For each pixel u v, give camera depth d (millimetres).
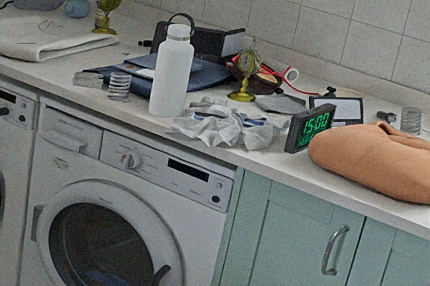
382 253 2336
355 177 2354
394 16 2862
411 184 2273
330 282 2441
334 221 2390
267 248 2535
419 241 2272
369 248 2353
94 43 3069
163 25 3039
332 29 2989
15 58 2916
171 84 2588
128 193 2741
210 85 2852
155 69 2602
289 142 2494
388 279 2354
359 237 2364
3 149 3006
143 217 2694
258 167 2440
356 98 2727
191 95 2798
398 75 2904
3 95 2936
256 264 2568
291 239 2485
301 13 3035
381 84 2934
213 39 3021
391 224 2269
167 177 2657
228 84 2913
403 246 2299
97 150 2777
